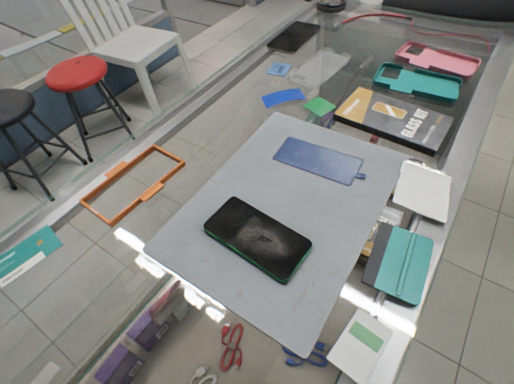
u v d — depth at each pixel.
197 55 2.792
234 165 0.541
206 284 0.407
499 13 0.807
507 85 2.236
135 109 2.332
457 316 1.275
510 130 1.944
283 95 0.659
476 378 1.140
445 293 1.337
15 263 0.447
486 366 1.162
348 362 0.342
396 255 0.416
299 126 0.595
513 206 1.592
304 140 0.569
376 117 0.580
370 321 0.368
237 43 2.890
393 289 0.388
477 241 1.482
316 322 0.369
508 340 1.213
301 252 0.418
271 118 0.616
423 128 0.553
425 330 1.250
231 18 3.246
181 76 2.586
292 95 0.658
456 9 0.843
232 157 0.553
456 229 1.530
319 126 0.591
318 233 0.444
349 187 0.493
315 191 0.493
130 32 2.137
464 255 1.442
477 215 1.572
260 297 0.391
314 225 0.453
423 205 0.466
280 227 0.444
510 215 1.560
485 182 1.700
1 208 1.800
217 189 0.508
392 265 0.408
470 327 1.246
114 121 2.255
